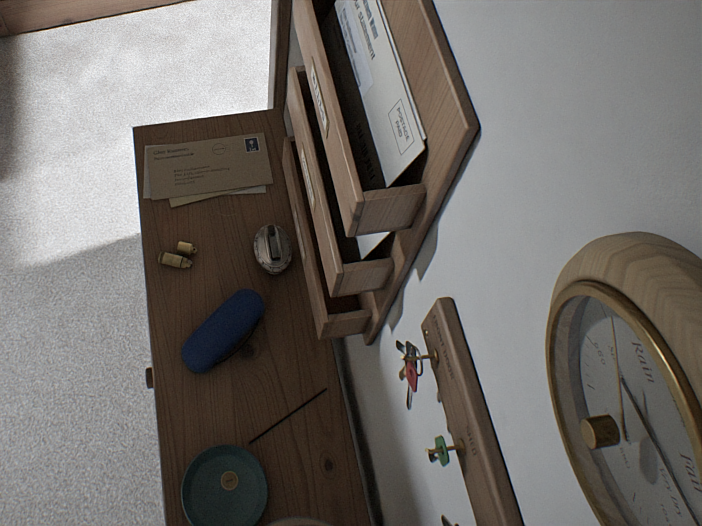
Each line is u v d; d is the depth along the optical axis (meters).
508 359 0.530
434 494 0.776
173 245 1.271
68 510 1.763
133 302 2.038
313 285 0.942
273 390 1.142
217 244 1.272
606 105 0.365
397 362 0.862
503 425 0.556
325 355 1.171
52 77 2.451
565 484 0.465
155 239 1.277
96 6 2.522
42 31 2.556
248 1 2.632
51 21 2.525
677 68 0.309
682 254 0.308
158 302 1.217
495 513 0.552
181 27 2.567
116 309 2.027
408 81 0.639
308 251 0.952
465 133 0.527
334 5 0.773
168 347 1.177
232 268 1.249
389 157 0.656
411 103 0.630
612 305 0.319
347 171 0.641
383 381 0.949
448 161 0.566
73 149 2.301
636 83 0.338
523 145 0.461
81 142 2.315
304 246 0.979
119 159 2.283
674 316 0.289
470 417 0.581
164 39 2.538
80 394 1.907
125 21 2.581
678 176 0.317
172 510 1.053
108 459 1.824
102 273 2.083
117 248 2.124
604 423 0.330
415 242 0.690
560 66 0.404
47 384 1.920
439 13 0.577
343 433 1.109
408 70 0.635
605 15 0.356
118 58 2.494
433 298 0.690
